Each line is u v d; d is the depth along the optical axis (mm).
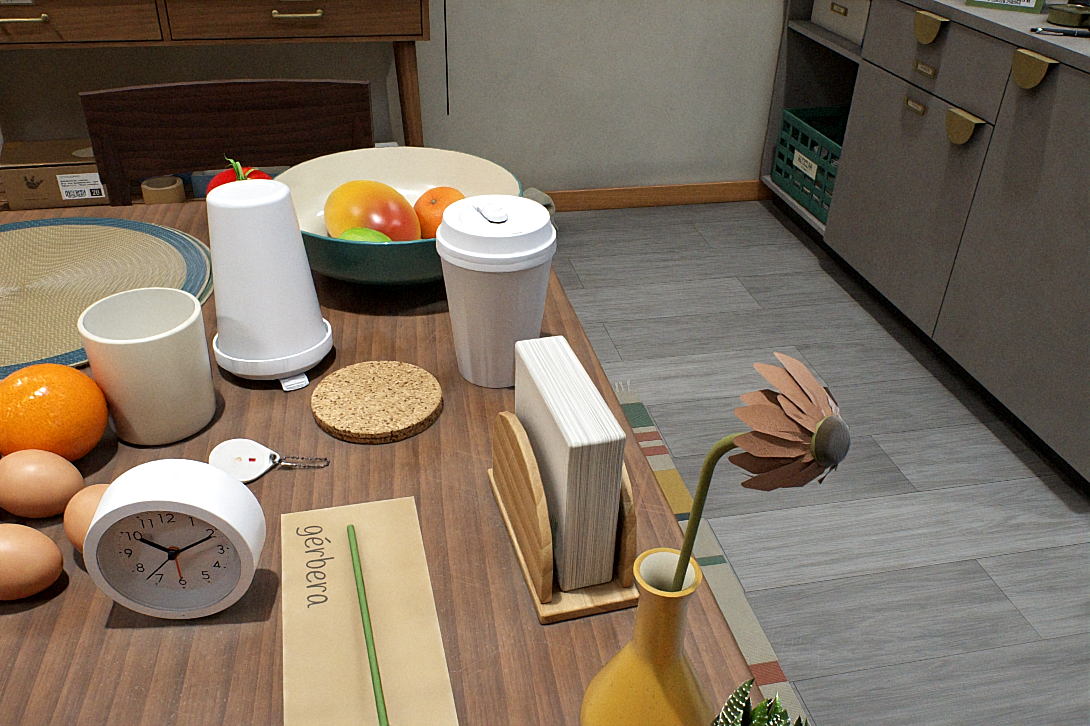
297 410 712
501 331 709
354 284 891
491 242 665
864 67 2339
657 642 397
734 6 2734
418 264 808
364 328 821
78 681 495
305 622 533
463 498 630
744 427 1989
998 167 1890
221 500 500
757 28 2785
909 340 2325
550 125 2812
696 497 355
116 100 1238
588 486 505
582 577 543
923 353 2272
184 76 2520
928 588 1600
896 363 2229
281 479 642
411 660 512
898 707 1390
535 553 534
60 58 2433
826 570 1630
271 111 1313
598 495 510
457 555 583
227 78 2546
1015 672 1451
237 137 1324
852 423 2012
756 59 2836
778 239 2826
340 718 479
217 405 715
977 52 1921
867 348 2286
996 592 1596
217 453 645
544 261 688
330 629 529
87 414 622
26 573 526
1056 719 1379
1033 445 1960
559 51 2697
